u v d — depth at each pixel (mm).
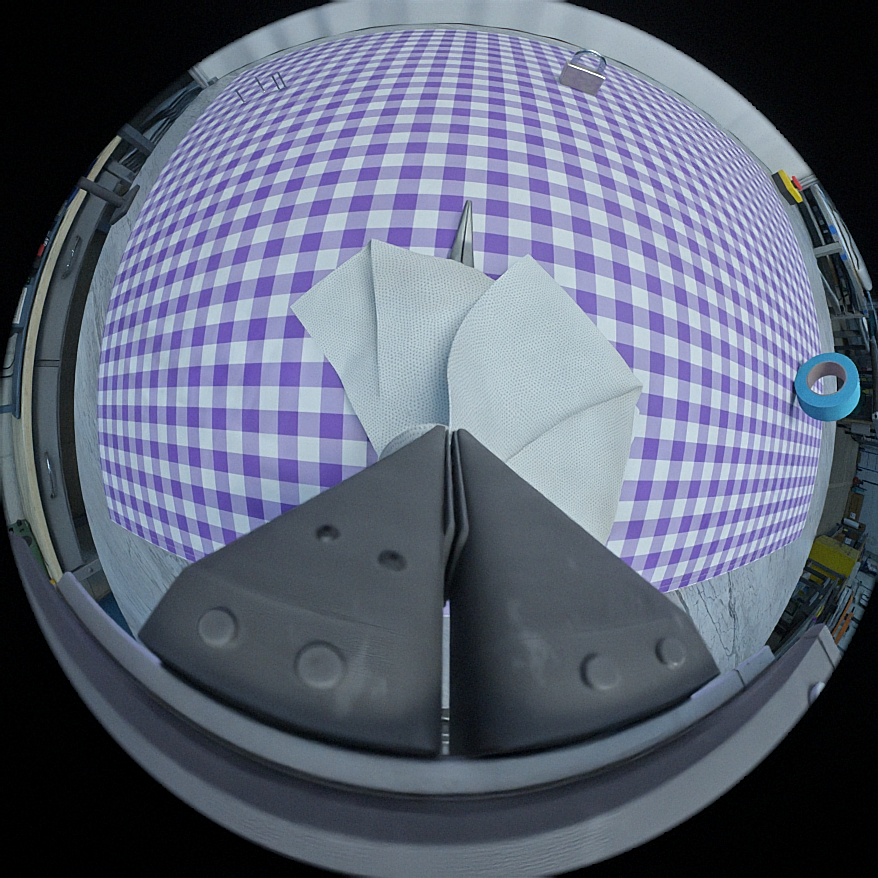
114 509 195
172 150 128
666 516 210
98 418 180
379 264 157
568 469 192
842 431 1181
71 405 479
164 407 185
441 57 135
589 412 191
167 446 189
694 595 227
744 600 241
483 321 157
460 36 119
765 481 214
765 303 186
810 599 578
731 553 223
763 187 152
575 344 171
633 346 191
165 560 205
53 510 223
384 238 177
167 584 209
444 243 179
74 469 508
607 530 190
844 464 1259
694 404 198
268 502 198
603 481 192
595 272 183
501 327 163
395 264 157
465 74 145
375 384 170
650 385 195
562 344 172
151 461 190
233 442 191
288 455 194
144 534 200
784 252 173
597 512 191
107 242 142
